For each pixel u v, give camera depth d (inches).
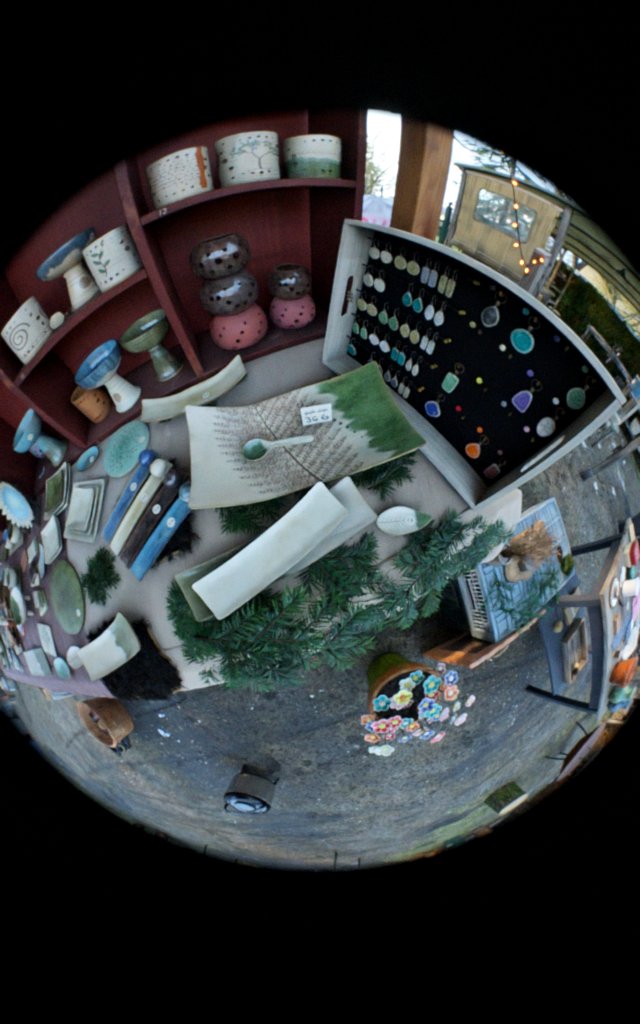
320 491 13.07
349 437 15.84
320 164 4.27
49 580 12.23
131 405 17.53
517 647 35.73
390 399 15.14
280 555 12.96
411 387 16.13
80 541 13.92
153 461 14.06
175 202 4.21
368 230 8.66
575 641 24.30
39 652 8.43
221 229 11.31
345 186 6.44
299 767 27.29
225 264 10.66
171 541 13.58
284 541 13.22
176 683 10.37
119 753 16.34
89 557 13.50
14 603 8.66
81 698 25.88
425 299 10.55
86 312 7.29
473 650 25.70
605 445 57.18
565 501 48.12
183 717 31.09
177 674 10.70
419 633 39.47
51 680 7.38
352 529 13.23
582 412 6.53
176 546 13.65
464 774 20.65
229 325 15.98
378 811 17.29
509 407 10.59
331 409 16.60
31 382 7.95
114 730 20.62
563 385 6.88
